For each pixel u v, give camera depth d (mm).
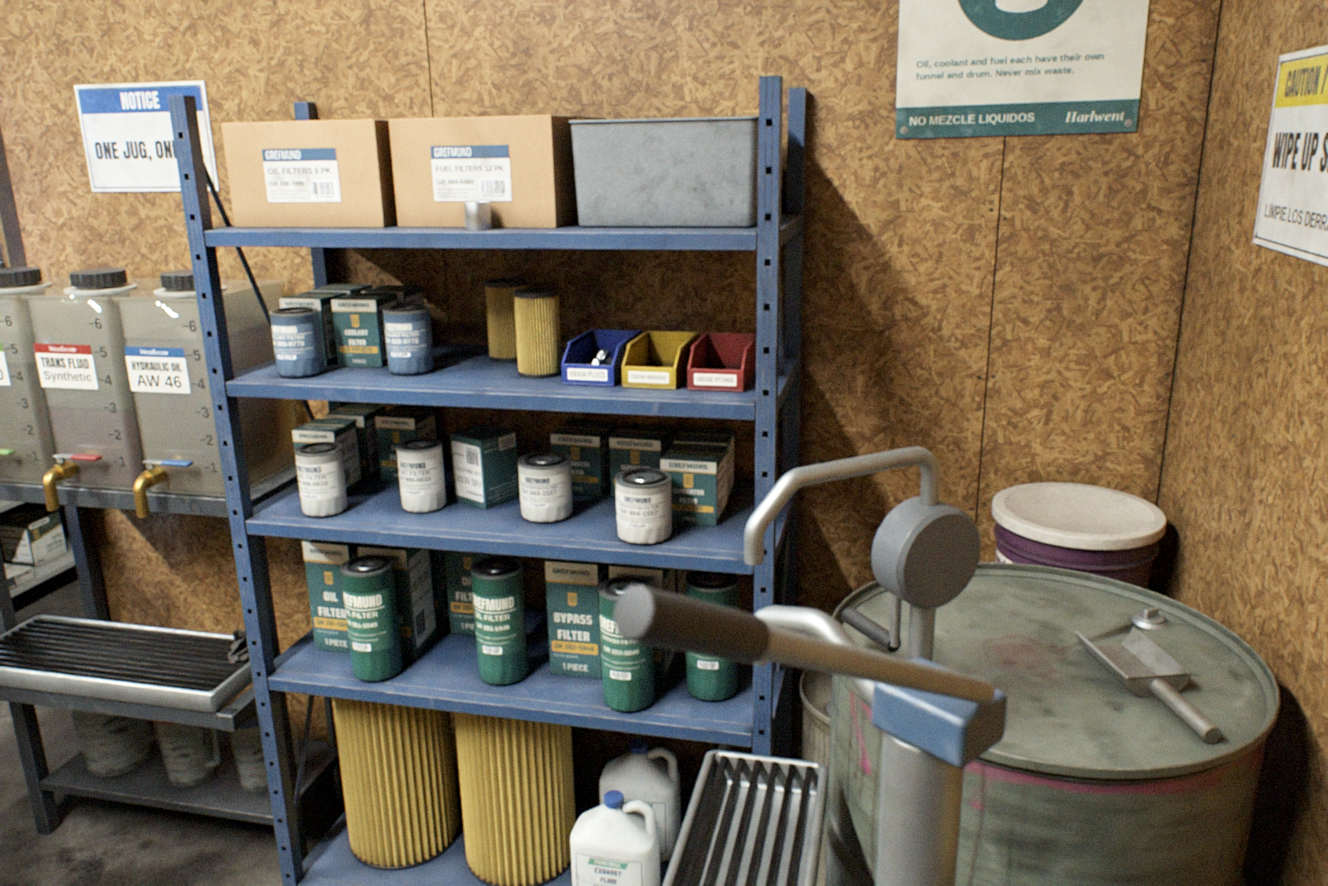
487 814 2323
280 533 2115
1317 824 1274
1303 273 1408
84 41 2403
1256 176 1618
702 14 2065
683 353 1957
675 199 1812
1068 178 1992
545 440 2414
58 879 2536
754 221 1803
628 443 2186
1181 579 1921
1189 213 1960
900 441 2216
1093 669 1365
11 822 2755
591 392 1903
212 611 2795
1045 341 2087
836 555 2324
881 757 1285
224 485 2112
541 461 2078
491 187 1880
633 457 2193
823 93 2053
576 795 2683
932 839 750
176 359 2194
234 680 2298
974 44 1961
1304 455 1373
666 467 2042
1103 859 1162
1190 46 1882
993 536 2227
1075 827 1154
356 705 2314
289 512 2172
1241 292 1662
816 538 2324
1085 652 1409
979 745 711
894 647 1339
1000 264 2066
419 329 2042
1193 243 1954
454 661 2288
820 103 2060
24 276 2334
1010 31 1940
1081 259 2028
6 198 4133
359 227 1963
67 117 2470
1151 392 2067
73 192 2526
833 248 2134
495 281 2158
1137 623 1487
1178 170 1943
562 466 2055
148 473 2238
